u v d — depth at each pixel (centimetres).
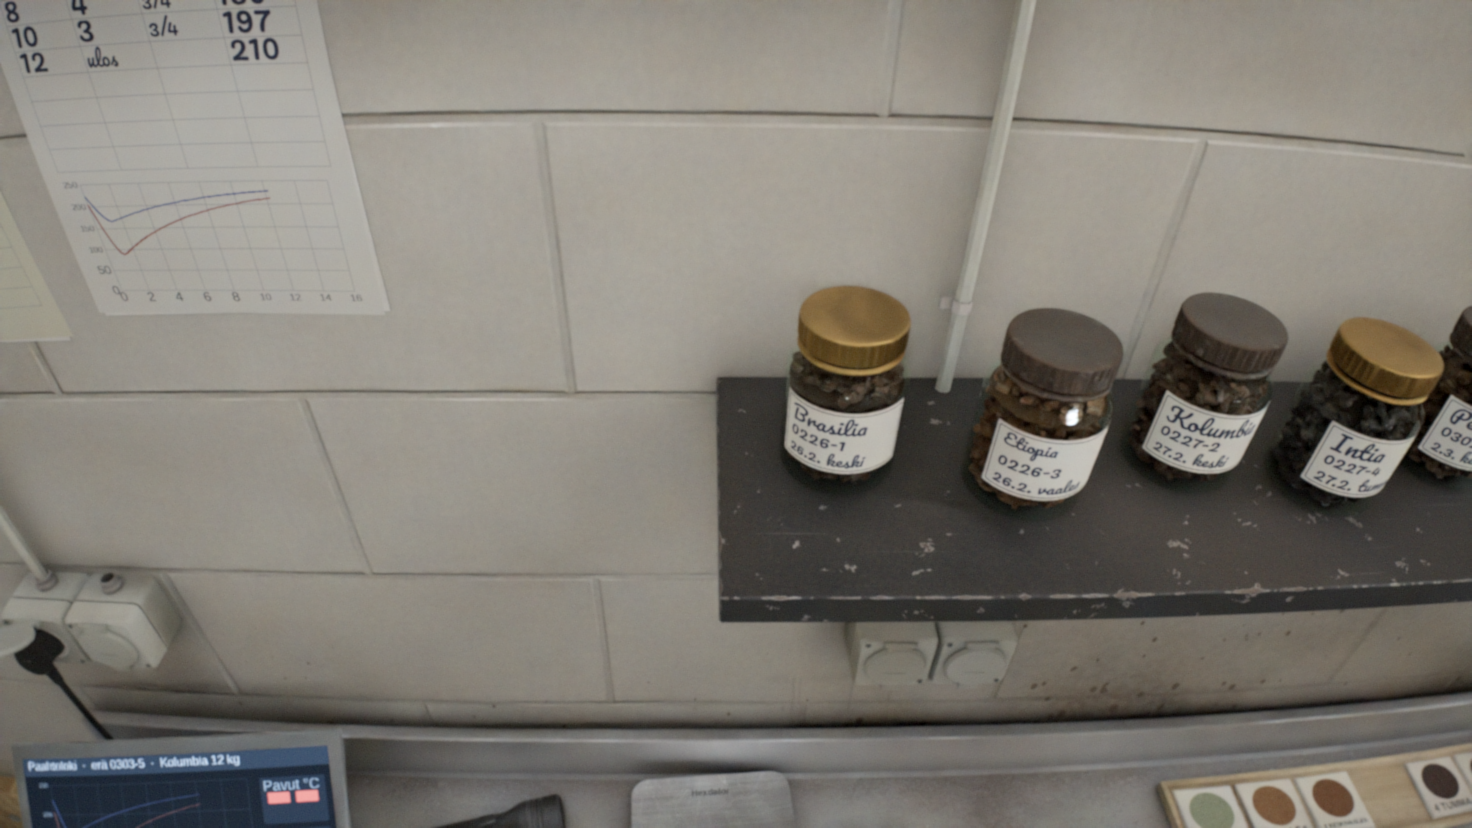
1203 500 49.8
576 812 86.7
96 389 58.7
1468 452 48.5
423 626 77.0
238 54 44.0
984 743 87.3
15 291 52.9
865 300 46.4
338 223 50.8
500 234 51.8
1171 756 91.0
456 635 77.9
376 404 60.2
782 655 80.7
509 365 58.2
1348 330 45.5
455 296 54.6
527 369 58.4
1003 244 52.8
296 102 45.9
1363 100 46.4
